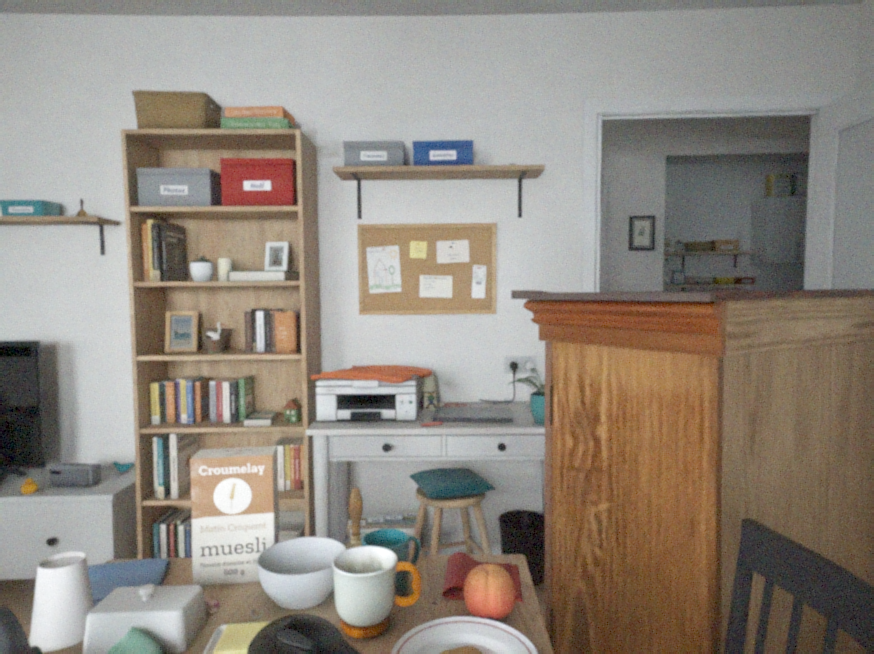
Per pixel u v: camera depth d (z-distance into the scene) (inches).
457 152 101.73
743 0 104.76
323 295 111.33
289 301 110.23
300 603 39.18
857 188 99.06
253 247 109.66
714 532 48.82
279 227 109.39
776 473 53.44
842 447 59.98
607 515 57.84
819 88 108.30
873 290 60.19
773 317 51.07
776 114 109.64
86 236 111.00
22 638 24.21
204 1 102.98
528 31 108.04
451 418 95.02
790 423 54.38
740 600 41.31
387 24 108.16
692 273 241.49
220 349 106.72
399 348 111.85
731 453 49.46
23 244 111.18
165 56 108.84
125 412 113.02
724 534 49.39
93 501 97.95
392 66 108.61
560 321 60.39
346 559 38.45
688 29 107.82
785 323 52.17
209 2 103.31
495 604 37.23
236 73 108.92
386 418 95.22
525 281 110.87
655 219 160.52
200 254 109.82
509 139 109.25
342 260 110.89
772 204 227.83
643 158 159.53
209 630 37.54
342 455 92.21
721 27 107.76
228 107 99.47
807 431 56.10
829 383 57.97
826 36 107.74
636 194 160.14
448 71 108.58
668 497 52.16
